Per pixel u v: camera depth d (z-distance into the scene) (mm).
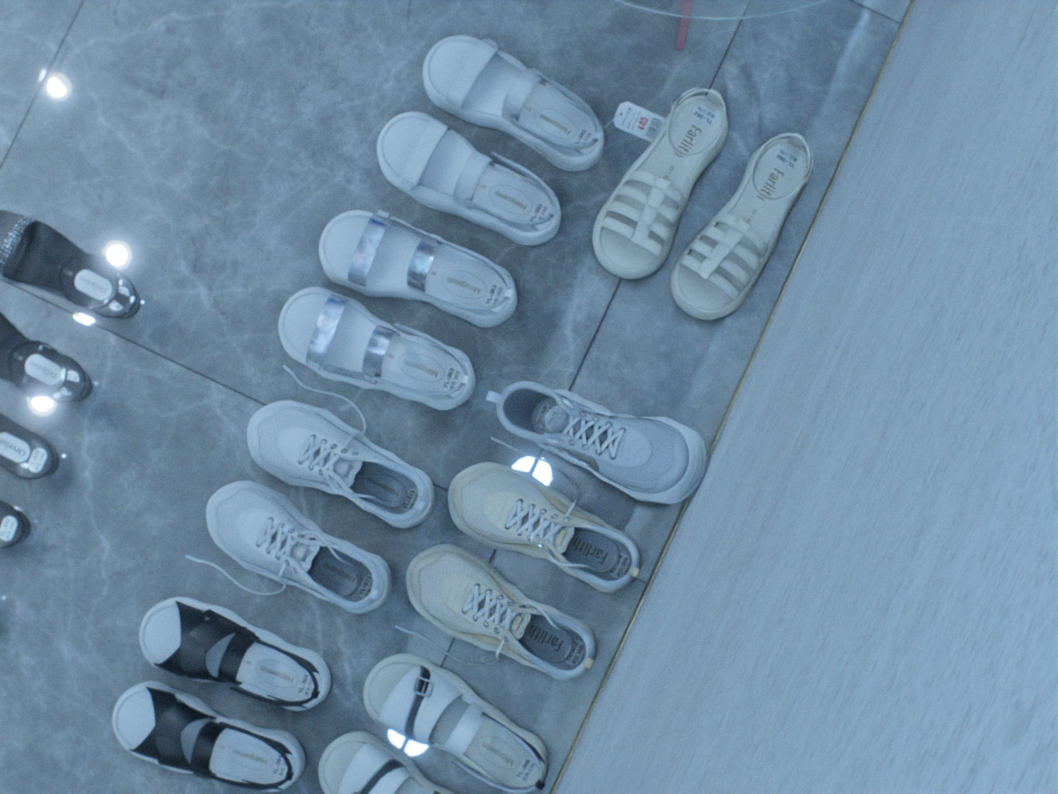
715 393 2636
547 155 2624
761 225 2604
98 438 2629
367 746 2533
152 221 2652
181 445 2629
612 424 2471
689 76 2669
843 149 2662
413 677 2534
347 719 2602
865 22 2676
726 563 1562
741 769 937
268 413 2570
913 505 797
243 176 2657
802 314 2026
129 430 2630
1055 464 575
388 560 2618
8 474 2625
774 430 1697
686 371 2638
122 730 2552
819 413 1368
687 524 2361
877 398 1079
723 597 1451
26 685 2604
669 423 2493
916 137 1603
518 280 2647
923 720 594
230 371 2637
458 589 2534
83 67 2668
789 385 1762
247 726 2554
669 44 2672
